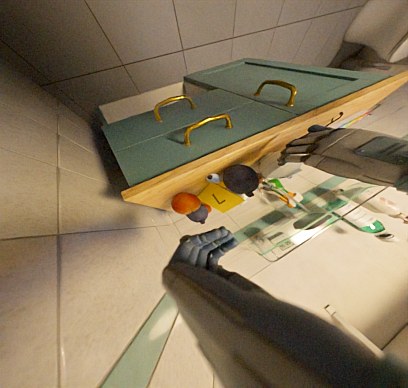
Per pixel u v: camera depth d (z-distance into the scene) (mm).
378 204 370
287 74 413
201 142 244
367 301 331
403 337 286
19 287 98
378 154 108
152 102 528
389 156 104
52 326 98
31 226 131
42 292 105
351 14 682
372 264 372
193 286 54
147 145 257
